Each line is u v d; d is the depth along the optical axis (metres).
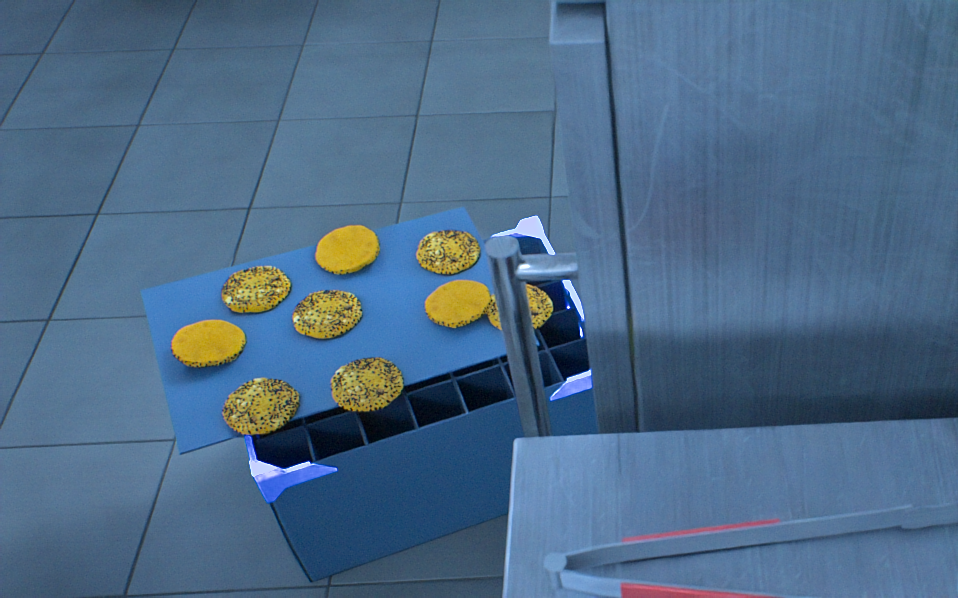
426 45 2.628
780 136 0.615
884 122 0.612
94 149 2.367
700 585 0.655
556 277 0.726
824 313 0.722
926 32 0.571
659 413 0.788
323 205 2.250
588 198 0.641
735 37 0.567
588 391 1.628
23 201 2.255
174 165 2.332
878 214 0.661
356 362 1.580
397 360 1.605
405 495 1.621
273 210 2.237
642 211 0.649
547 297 1.691
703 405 0.784
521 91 2.507
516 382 0.800
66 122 2.430
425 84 2.524
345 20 2.700
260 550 1.713
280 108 2.464
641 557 0.663
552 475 0.707
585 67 0.577
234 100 2.483
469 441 1.597
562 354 1.654
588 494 0.697
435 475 1.618
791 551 0.670
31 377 1.945
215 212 2.233
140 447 1.844
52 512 1.759
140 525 1.743
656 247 0.670
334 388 1.548
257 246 2.167
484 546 1.718
